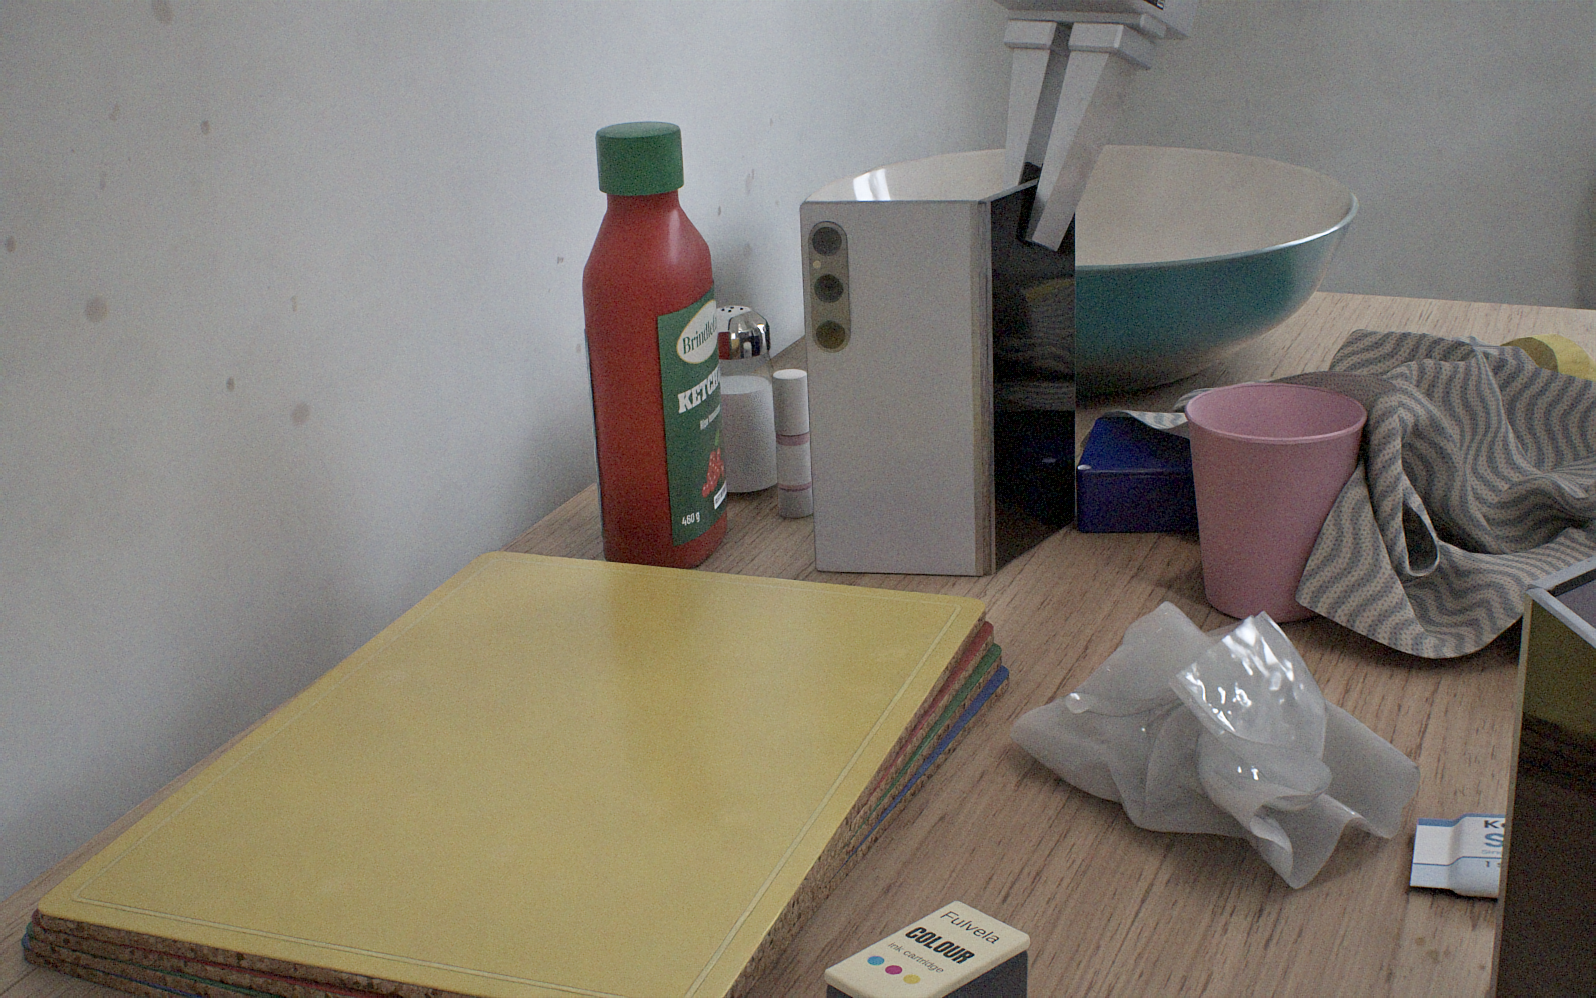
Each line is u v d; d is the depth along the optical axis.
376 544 0.887
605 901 0.594
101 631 0.731
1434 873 0.627
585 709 0.712
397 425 0.893
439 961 0.568
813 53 1.276
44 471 0.696
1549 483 0.834
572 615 0.788
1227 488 0.794
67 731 0.719
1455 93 1.726
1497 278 1.765
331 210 0.834
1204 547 0.820
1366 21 1.734
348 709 0.719
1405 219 1.778
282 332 0.812
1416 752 0.708
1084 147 0.836
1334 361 0.906
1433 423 0.822
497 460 0.974
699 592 0.804
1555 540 0.823
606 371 0.849
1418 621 0.806
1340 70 1.756
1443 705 0.740
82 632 0.722
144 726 0.757
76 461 0.711
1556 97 1.696
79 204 0.699
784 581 0.811
